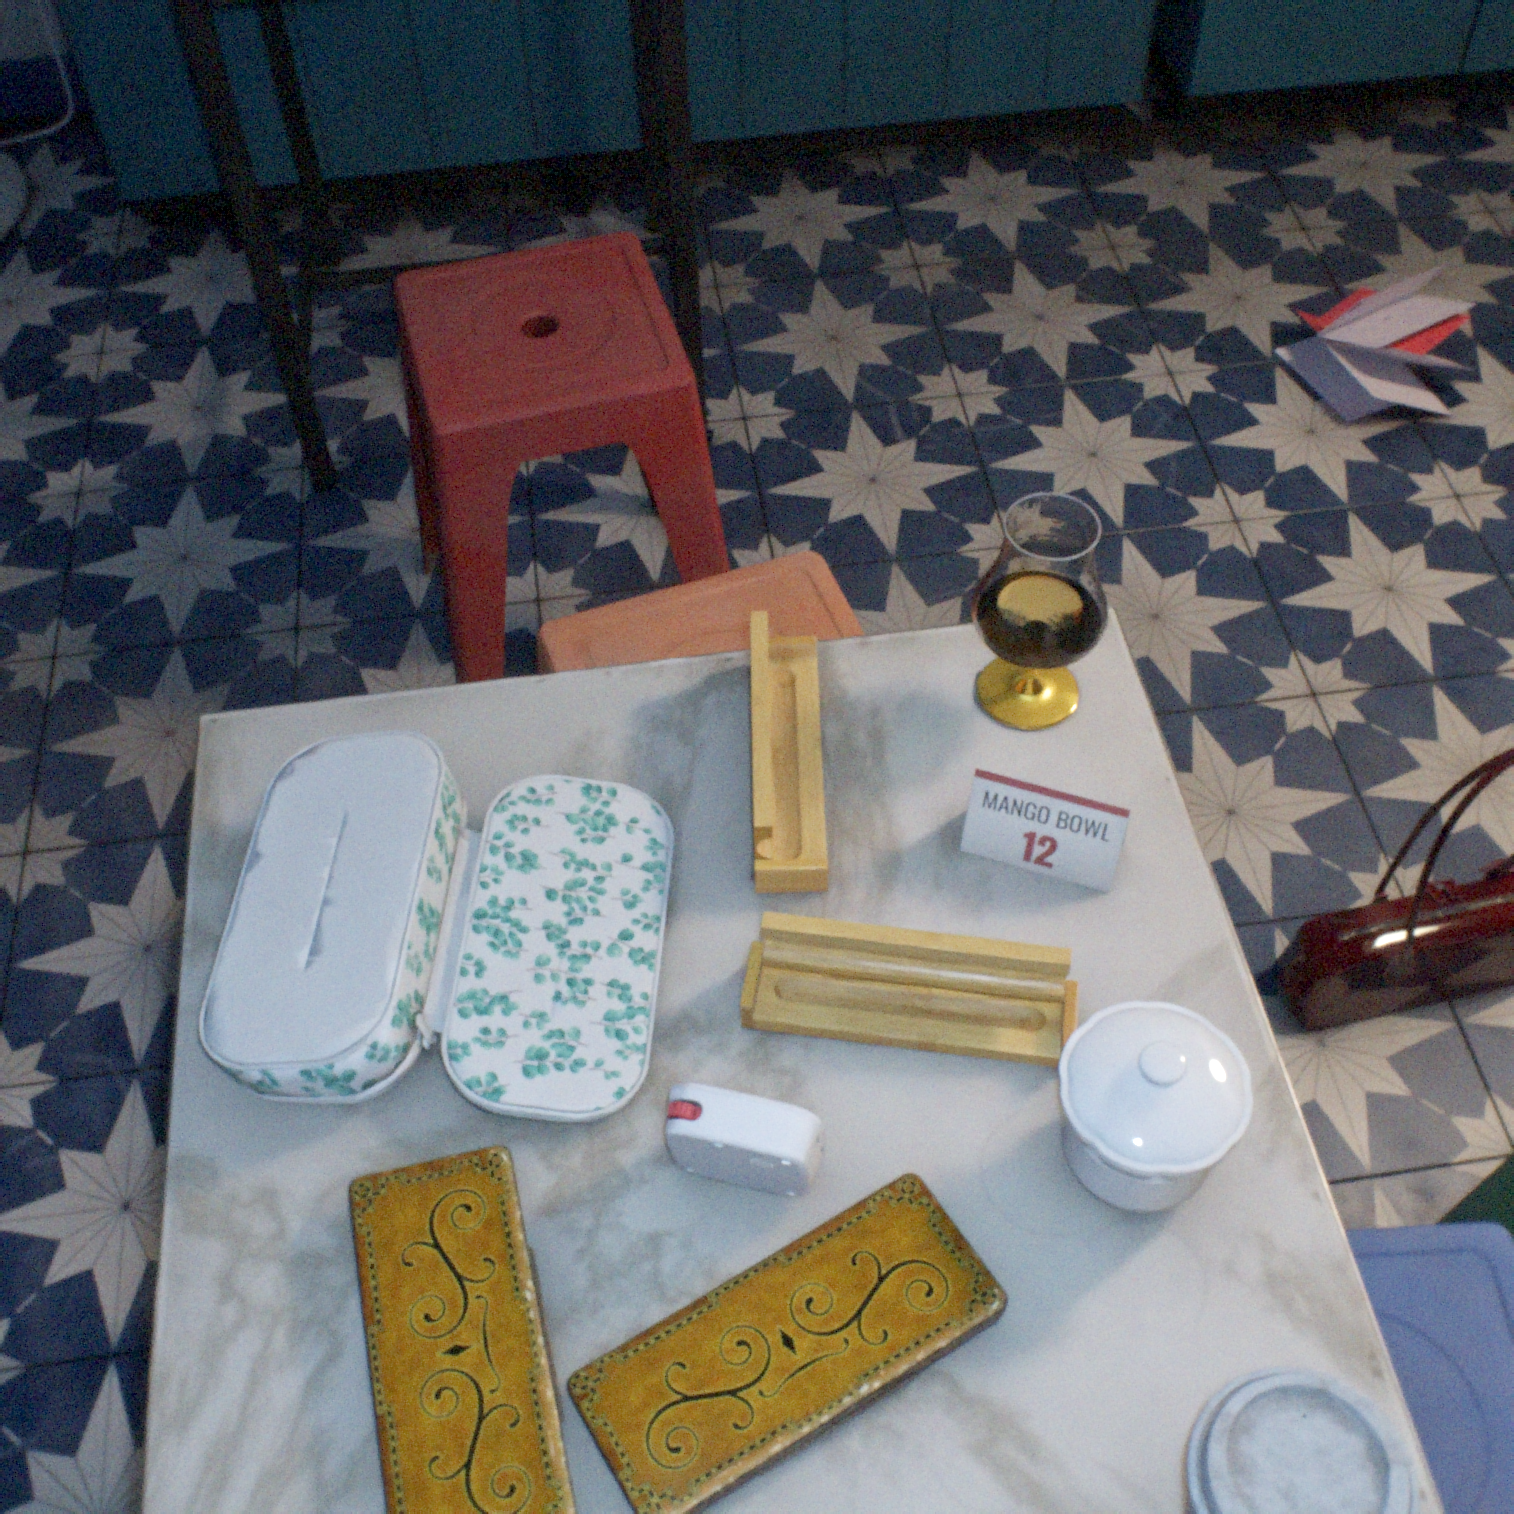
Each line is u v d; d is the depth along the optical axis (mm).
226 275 2641
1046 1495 811
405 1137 932
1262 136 2820
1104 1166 855
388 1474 801
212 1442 833
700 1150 870
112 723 2089
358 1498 816
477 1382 827
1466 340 2487
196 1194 913
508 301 1856
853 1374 826
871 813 1060
